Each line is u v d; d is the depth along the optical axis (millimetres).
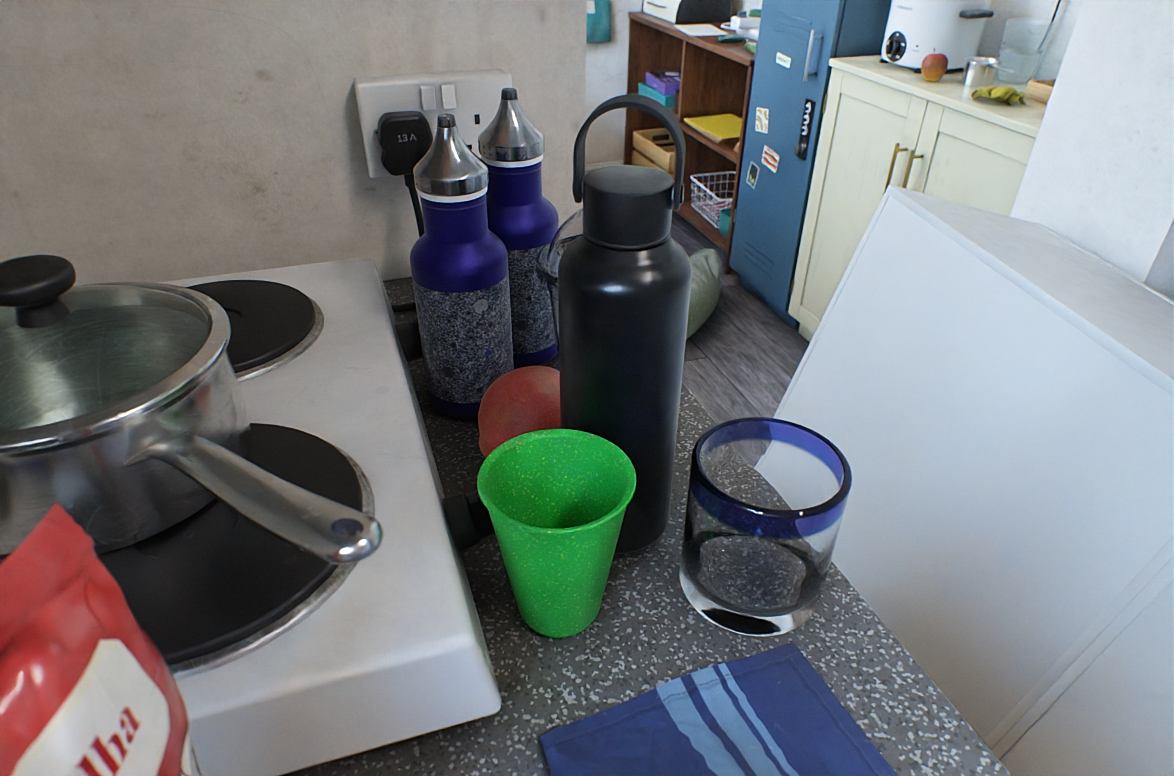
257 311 599
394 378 541
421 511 430
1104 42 1286
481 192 540
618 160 3646
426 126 711
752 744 395
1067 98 1366
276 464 447
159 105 680
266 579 375
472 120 745
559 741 391
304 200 765
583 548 393
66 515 222
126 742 217
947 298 1187
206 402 400
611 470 434
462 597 384
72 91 653
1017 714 974
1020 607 991
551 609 429
